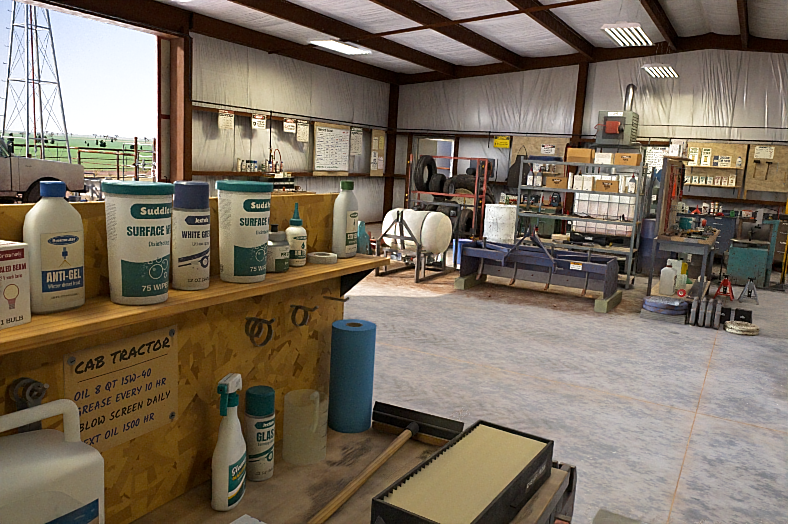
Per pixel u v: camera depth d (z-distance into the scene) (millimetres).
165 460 1295
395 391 4501
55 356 1056
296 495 1368
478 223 12548
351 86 13970
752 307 8172
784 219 11384
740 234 11562
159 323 1236
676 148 7353
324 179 13550
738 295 8943
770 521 3098
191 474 1364
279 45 11483
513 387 4723
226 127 10602
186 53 9692
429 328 6229
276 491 1380
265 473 1419
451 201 11940
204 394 1367
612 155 8892
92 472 881
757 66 11853
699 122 12412
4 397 991
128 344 1177
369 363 1680
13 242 914
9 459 826
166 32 9337
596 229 10541
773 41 11518
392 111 15402
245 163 11404
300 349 1650
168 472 1306
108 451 1172
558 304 7663
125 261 1037
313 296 1670
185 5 9183
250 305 1459
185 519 1259
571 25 11161
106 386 1147
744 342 6415
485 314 6940
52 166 12230
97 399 1134
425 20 9926
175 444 1313
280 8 9257
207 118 10495
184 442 1334
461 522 1163
